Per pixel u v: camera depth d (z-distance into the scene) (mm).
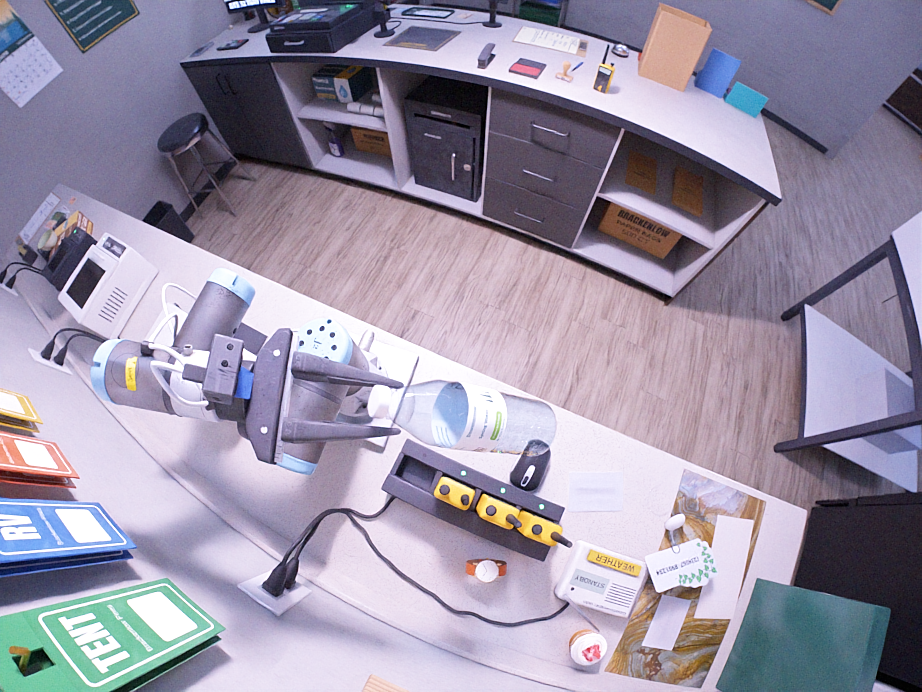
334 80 1492
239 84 1440
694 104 1044
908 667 440
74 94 923
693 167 1449
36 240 911
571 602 467
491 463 629
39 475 220
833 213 2115
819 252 1930
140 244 841
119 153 1327
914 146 3141
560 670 460
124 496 362
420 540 580
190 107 1608
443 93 1376
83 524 207
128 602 171
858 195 2270
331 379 310
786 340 1666
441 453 636
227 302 357
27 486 217
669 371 1614
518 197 1568
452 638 476
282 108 1540
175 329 336
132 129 1328
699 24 862
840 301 1774
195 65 1352
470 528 535
